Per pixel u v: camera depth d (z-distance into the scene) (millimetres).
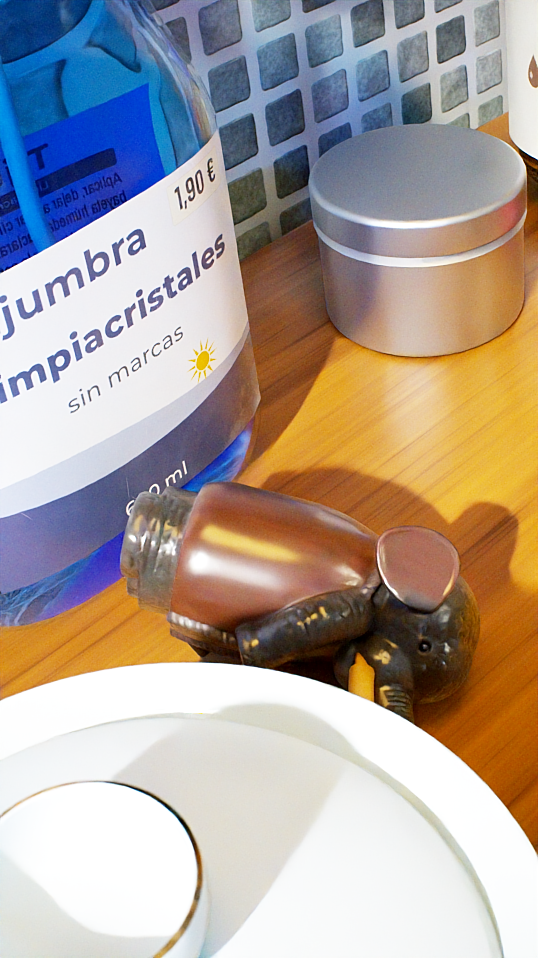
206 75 372
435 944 134
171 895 127
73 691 172
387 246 312
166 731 162
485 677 254
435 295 321
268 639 229
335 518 240
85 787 128
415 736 160
